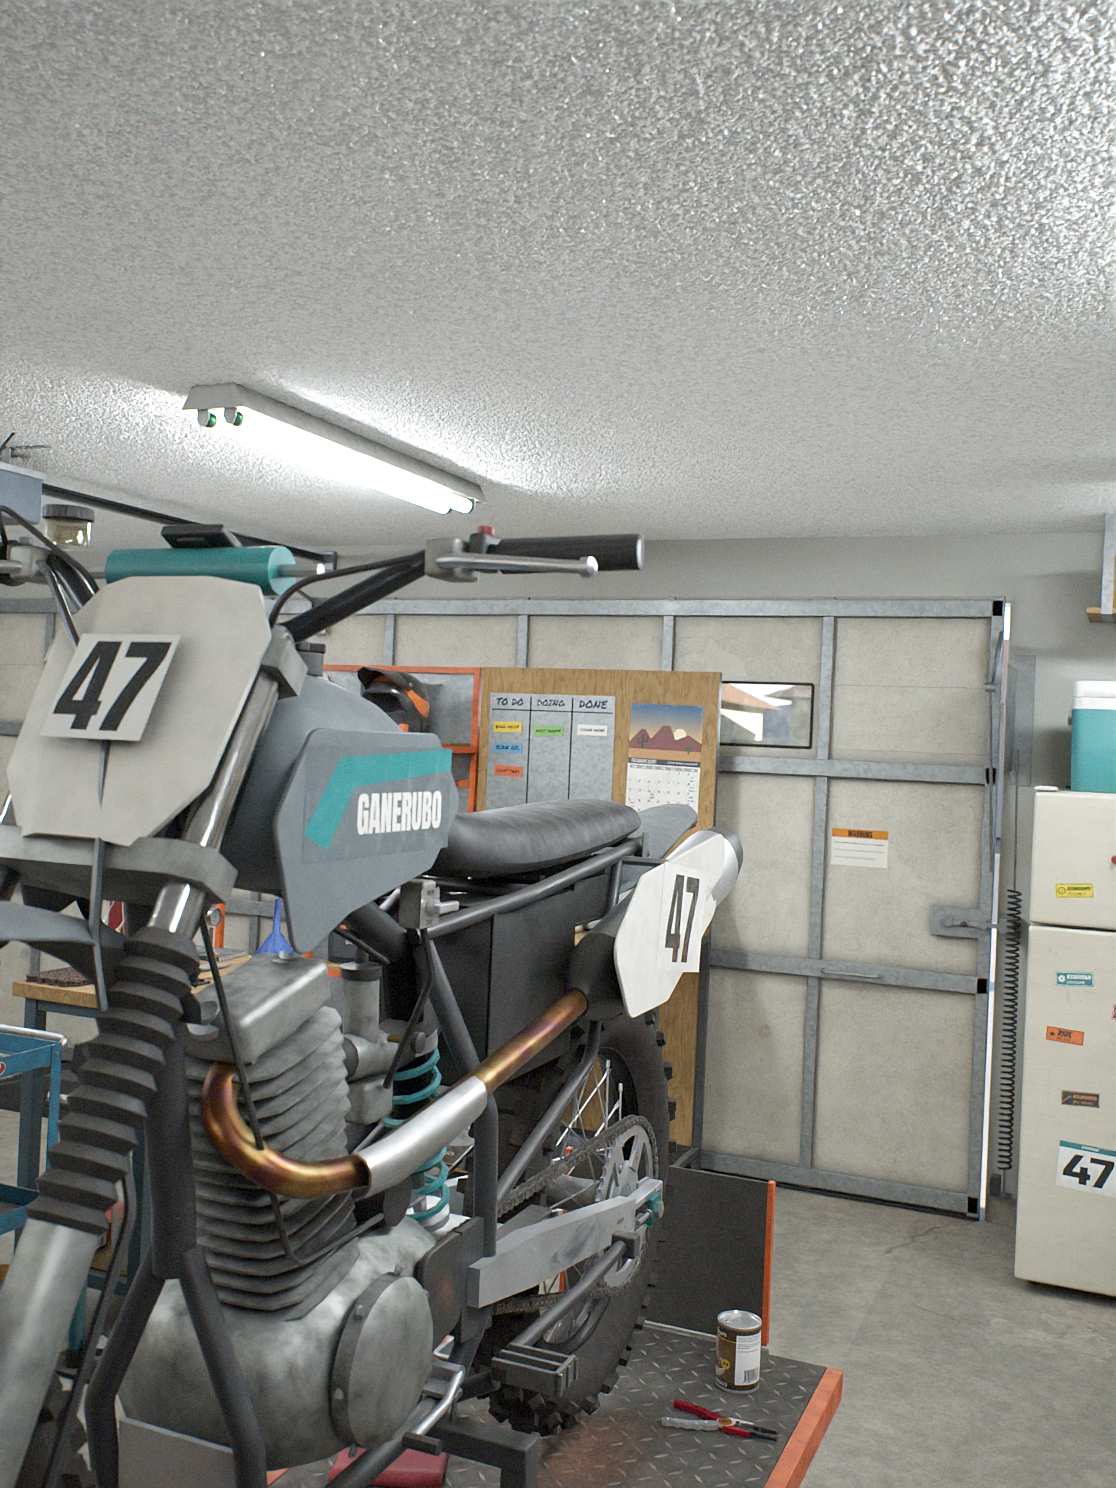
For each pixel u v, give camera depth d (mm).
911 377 2833
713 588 5139
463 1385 1549
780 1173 4939
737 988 5051
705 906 2063
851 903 4894
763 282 2294
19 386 3237
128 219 2132
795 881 4975
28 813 1137
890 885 4842
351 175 1926
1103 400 2935
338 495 4542
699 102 1655
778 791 5008
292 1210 1298
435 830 1367
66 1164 974
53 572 1359
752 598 5063
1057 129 1689
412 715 5091
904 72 1564
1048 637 4669
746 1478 2040
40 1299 937
